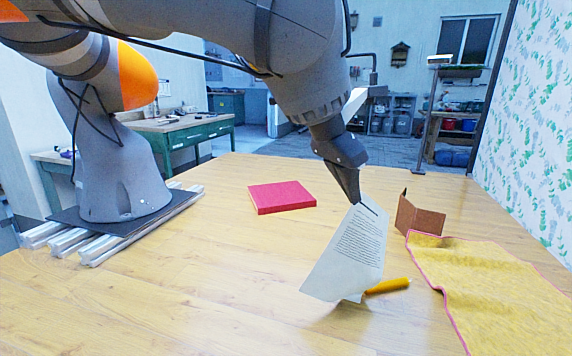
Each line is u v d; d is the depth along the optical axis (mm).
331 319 462
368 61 6079
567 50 683
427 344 420
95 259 583
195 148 2896
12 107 1427
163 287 528
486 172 1054
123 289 522
